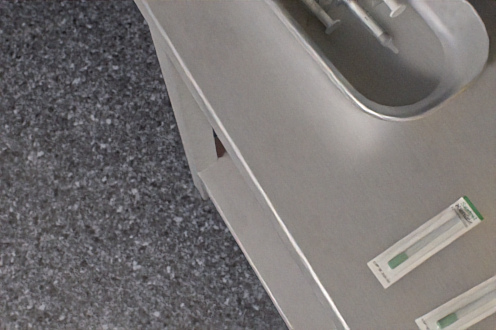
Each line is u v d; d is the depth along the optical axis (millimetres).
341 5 626
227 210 1258
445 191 584
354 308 559
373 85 606
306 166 590
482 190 584
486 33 578
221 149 1289
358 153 593
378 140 596
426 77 608
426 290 562
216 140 1293
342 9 625
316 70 613
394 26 621
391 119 559
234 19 626
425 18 622
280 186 586
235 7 630
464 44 602
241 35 622
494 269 567
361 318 557
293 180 587
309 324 1205
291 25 581
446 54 613
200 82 611
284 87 609
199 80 611
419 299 561
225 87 609
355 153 593
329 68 570
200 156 1207
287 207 581
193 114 1035
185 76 625
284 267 1231
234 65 615
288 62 615
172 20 627
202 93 608
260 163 591
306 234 575
